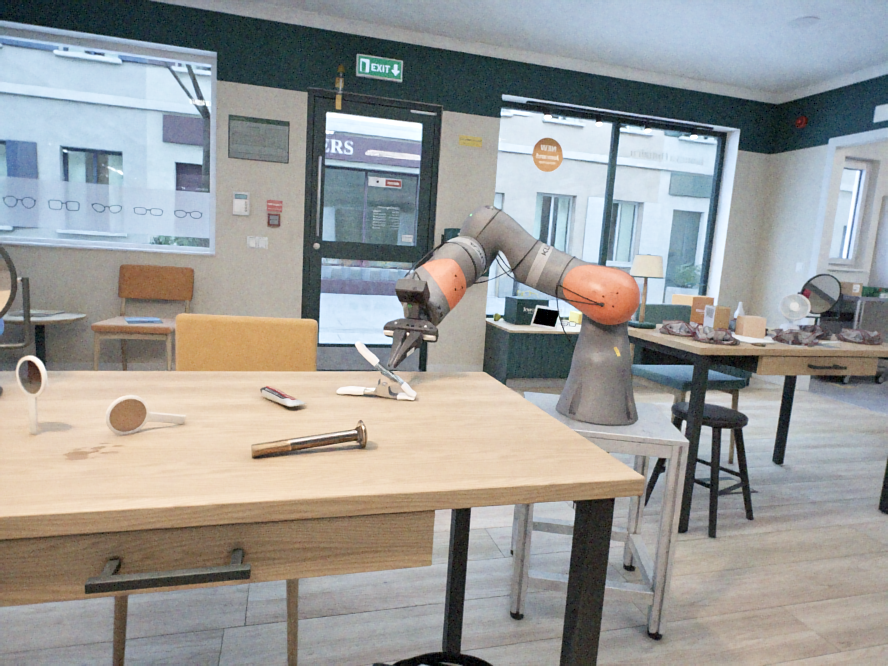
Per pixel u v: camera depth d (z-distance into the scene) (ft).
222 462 2.377
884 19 11.619
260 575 2.126
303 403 3.205
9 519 1.844
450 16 12.819
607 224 16.785
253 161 13.443
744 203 17.365
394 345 3.828
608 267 5.121
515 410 3.457
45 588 1.930
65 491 2.027
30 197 12.779
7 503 1.914
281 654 4.597
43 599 1.933
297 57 13.358
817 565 6.531
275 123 13.436
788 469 9.657
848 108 14.992
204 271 13.521
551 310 14.760
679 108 16.271
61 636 4.642
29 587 1.916
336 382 3.876
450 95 14.457
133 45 12.766
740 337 7.686
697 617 5.426
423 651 4.732
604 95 15.590
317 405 3.299
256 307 13.966
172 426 2.783
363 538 2.215
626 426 5.109
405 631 4.965
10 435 2.531
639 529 6.077
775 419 12.879
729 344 6.981
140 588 1.874
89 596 1.972
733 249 17.513
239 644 4.680
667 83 15.988
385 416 3.167
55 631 4.695
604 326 5.384
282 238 13.885
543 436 2.989
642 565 5.482
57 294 12.766
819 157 15.775
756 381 17.153
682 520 7.073
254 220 13.649
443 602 5.409
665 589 4.982
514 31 13.447
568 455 2.724
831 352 7.227
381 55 13.858
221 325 5.152
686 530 7.115
